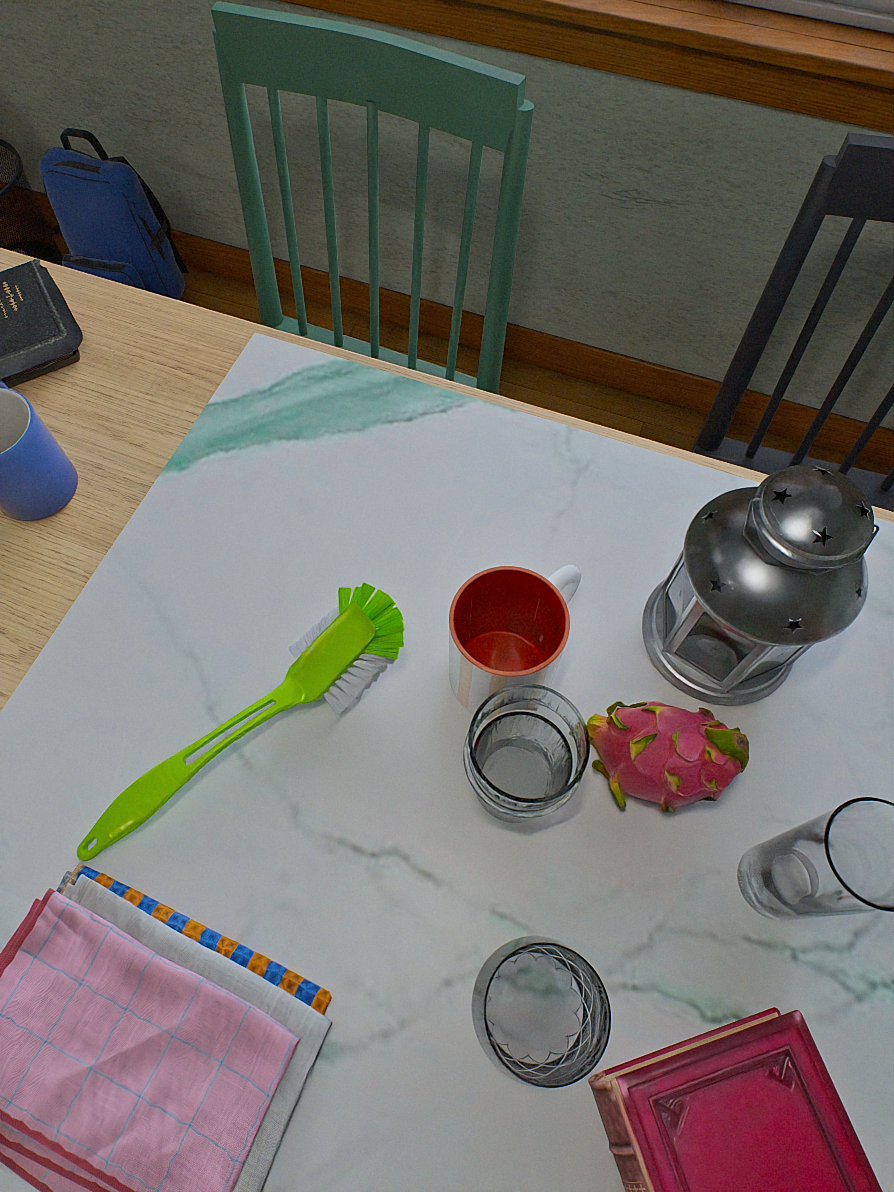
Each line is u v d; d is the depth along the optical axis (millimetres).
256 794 587
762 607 495
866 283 1313
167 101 1528
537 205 1420
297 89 902
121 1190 468
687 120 1196
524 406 758
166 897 555
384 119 1386
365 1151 486
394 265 1675
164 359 788
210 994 507
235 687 626
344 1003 523
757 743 603
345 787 589
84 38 1474
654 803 583
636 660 635
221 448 735
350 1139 489
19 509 678
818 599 490
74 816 581
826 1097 461
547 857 566
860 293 1333
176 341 799
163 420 752
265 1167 470
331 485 715
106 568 677
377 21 1227
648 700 619
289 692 591
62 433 746
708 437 1074
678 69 1125
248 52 880
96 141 1544
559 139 1298
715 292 1437
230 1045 497
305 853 568
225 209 1718
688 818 578
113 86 1545
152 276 1745
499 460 727
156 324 810
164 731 610
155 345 797
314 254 1735
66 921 529
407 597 662
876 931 542
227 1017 503
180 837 573
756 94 1115
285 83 899
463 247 972
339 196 1570
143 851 569
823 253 1297
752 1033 477
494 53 1217
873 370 1454
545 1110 495
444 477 719
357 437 740
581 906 550
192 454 732
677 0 1086
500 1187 478
